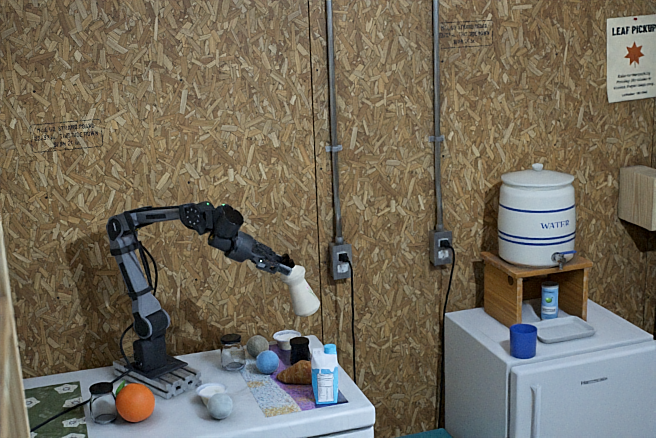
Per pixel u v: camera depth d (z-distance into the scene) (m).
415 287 3.058
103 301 2.744
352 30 2.788
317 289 2.950
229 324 2.885
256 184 2.807
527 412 2.640
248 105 2.743
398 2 2.813
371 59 2.828
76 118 2.597
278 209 2.848
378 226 2.965
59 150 2.603
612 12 3.050
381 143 2.902
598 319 2.947
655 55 3.138
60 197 2.634
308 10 2.740
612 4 3.043
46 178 2.610
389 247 2.995
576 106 3.090
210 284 2.835
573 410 2.690
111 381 2.603
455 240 3.064
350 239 2.946
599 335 2.821
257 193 2.815
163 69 2.641
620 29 3.072
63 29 2.531
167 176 2.717
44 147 2.588
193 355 2.764
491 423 2.800
